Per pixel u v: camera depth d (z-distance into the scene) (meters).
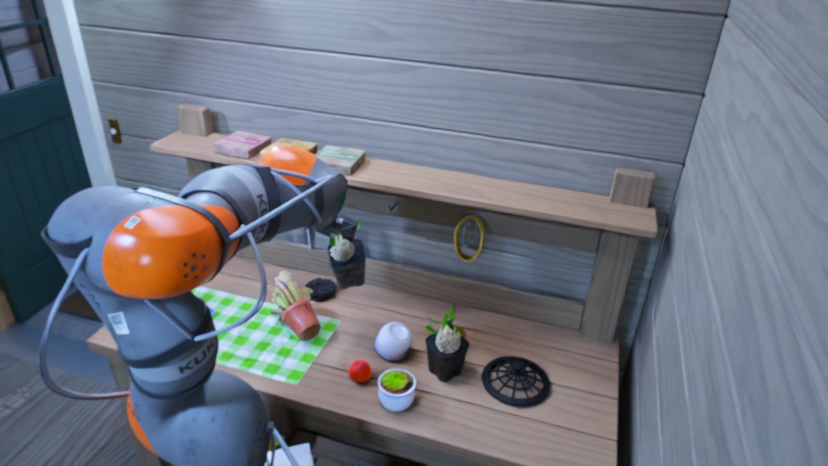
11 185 2.698
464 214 1.573
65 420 2.366
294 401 1.380
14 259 2.766
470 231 1.652
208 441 0.952
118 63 1.759
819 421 0.501
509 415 1.359
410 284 1.742
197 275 0.740
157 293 0.717
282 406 1.403
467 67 1.441
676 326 1.137
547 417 1.357
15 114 2.648
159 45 1.683
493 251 1.663
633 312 1.612
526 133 1.468
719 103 1.125
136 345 0.816
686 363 1.003
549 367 1.504
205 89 1.705
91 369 2.616
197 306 0.867
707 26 1.234
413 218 1.629
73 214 0.720
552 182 1.507
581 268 1.601
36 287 2.916
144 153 1.896
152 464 1.784
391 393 1.322
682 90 1.309
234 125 1.733
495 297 1.668
